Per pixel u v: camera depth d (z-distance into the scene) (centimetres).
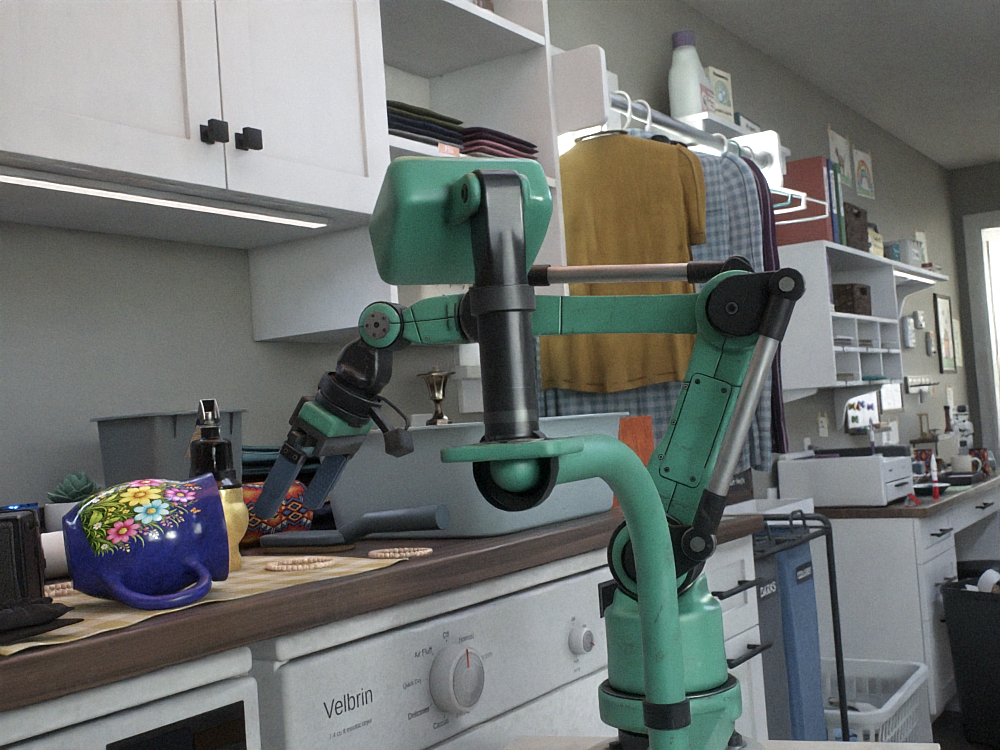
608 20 323.3
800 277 82.3
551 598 130.9
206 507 94.3
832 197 396.1
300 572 107.5
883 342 434.0
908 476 404.2
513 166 63.6
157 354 181.0
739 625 213.6
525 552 123.7
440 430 128.4
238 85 154.8
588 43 312.0
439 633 113.1
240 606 89.4
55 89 131.6
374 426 223.7
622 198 228.3
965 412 488.3
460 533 128.8
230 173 152.3
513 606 124.3
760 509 375.9
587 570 141.3
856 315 407.8
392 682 106.5
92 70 136.1
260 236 187.4
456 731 114.1
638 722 86.0
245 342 197.0
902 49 438.3
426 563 109.3
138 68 141.9
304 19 168.2
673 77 335.7
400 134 191.2
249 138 151.8
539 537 126.4
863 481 379.7
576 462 63.0
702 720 83.3
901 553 370.0
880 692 364.7
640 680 86.9
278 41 163.2
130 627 82.3
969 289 677.5
